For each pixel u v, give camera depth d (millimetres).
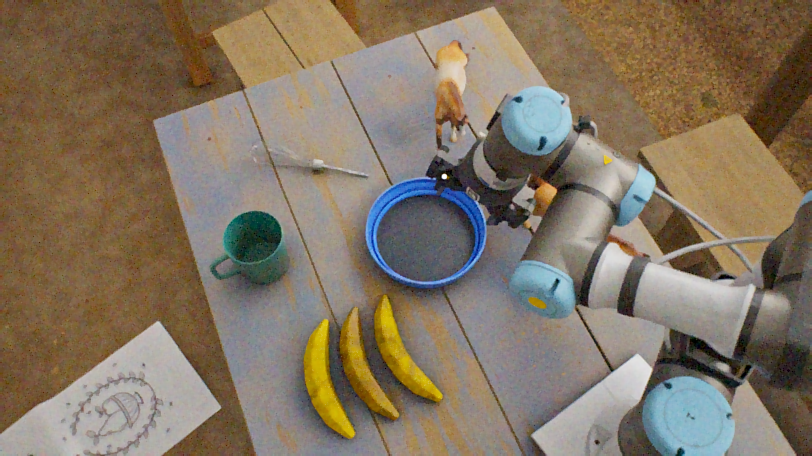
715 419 681
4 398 1675
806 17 2226
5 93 2149
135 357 1715
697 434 674
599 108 2059
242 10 2294
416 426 902
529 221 1045
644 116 2040
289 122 1146
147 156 2016
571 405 894
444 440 893
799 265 532
